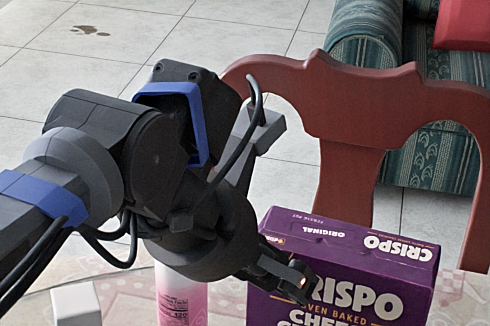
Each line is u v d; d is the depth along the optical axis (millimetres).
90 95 400
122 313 846
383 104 891
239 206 502
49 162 358
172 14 3573
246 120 537
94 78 2973
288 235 635
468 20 2201
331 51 2038
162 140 399
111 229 2164
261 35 3398
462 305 875
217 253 489
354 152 933
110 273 901
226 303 865
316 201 975
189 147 463
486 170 891
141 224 448
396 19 2164
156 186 407
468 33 2208
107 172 358
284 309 652
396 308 607
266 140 525
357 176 945
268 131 524
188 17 3548
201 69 451
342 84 894
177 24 3471
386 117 897
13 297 280
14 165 2427
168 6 3658
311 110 917
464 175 2196
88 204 356
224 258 498
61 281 885
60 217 324
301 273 527
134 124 381
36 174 349
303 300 555
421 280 591
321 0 3806
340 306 627
